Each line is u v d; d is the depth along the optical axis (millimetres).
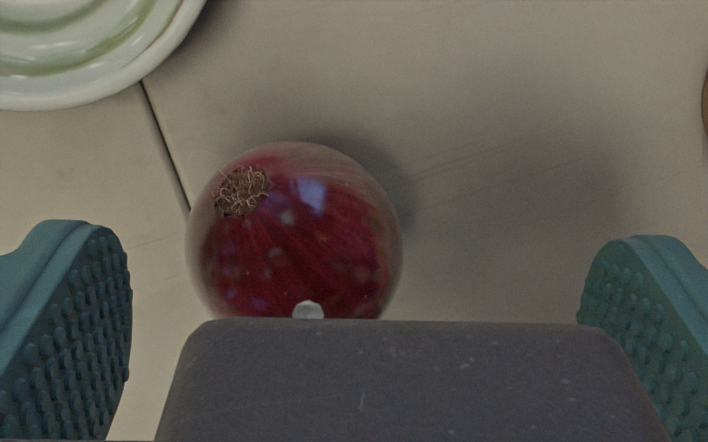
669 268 107
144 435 227
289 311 158
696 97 227
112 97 190
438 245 226
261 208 156
